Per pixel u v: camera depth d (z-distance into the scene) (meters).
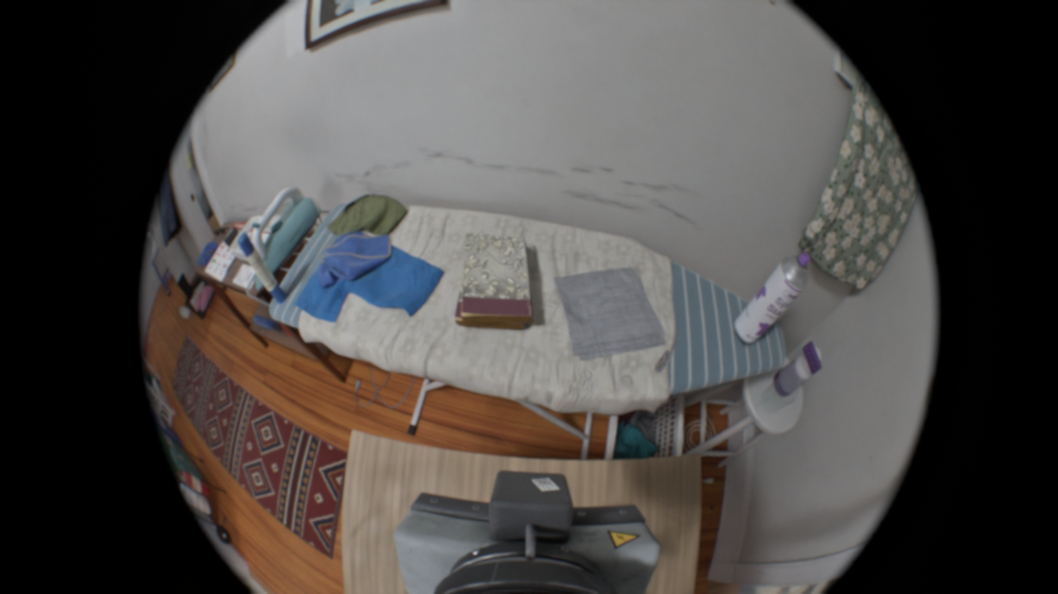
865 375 0.520
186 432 0.868
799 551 0.481
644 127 0.522
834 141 0.347
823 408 0.711
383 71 0.466
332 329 0.520
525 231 0.676
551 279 0.611
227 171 0.668
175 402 0.937
